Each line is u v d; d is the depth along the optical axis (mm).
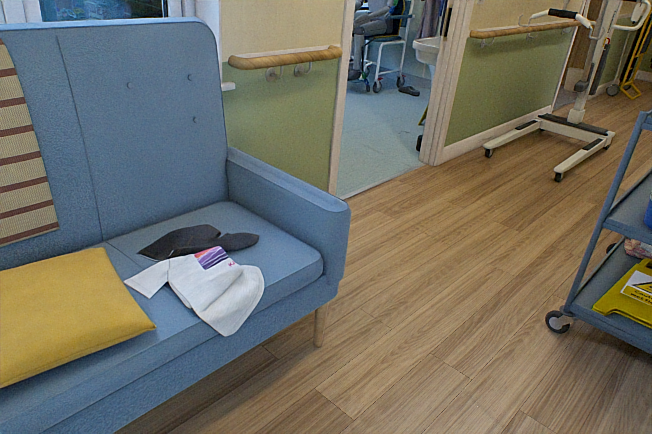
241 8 1920
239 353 1487
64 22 1398
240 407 1624
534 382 1831
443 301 2211
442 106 3405
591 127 4137
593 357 1975
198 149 1750
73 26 1389
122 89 1500
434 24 5283
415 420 1638
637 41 5752
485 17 3335
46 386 1066
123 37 1484
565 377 1866
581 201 3279
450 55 3254
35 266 1225
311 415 1620
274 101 2231
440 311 2147
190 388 1674
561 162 3894
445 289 2291
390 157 3680
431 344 1962
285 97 2271
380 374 1801
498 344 1995
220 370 1754
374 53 5962
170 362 1291
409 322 2066
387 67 5896
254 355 1830
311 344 1905
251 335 1497
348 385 1744
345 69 2473
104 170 1513
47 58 1344
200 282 1354
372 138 4011
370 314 2090
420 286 2295
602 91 6135
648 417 1732
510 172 3620
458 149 3776
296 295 1593
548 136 4452
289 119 2345
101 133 1479
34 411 1030
